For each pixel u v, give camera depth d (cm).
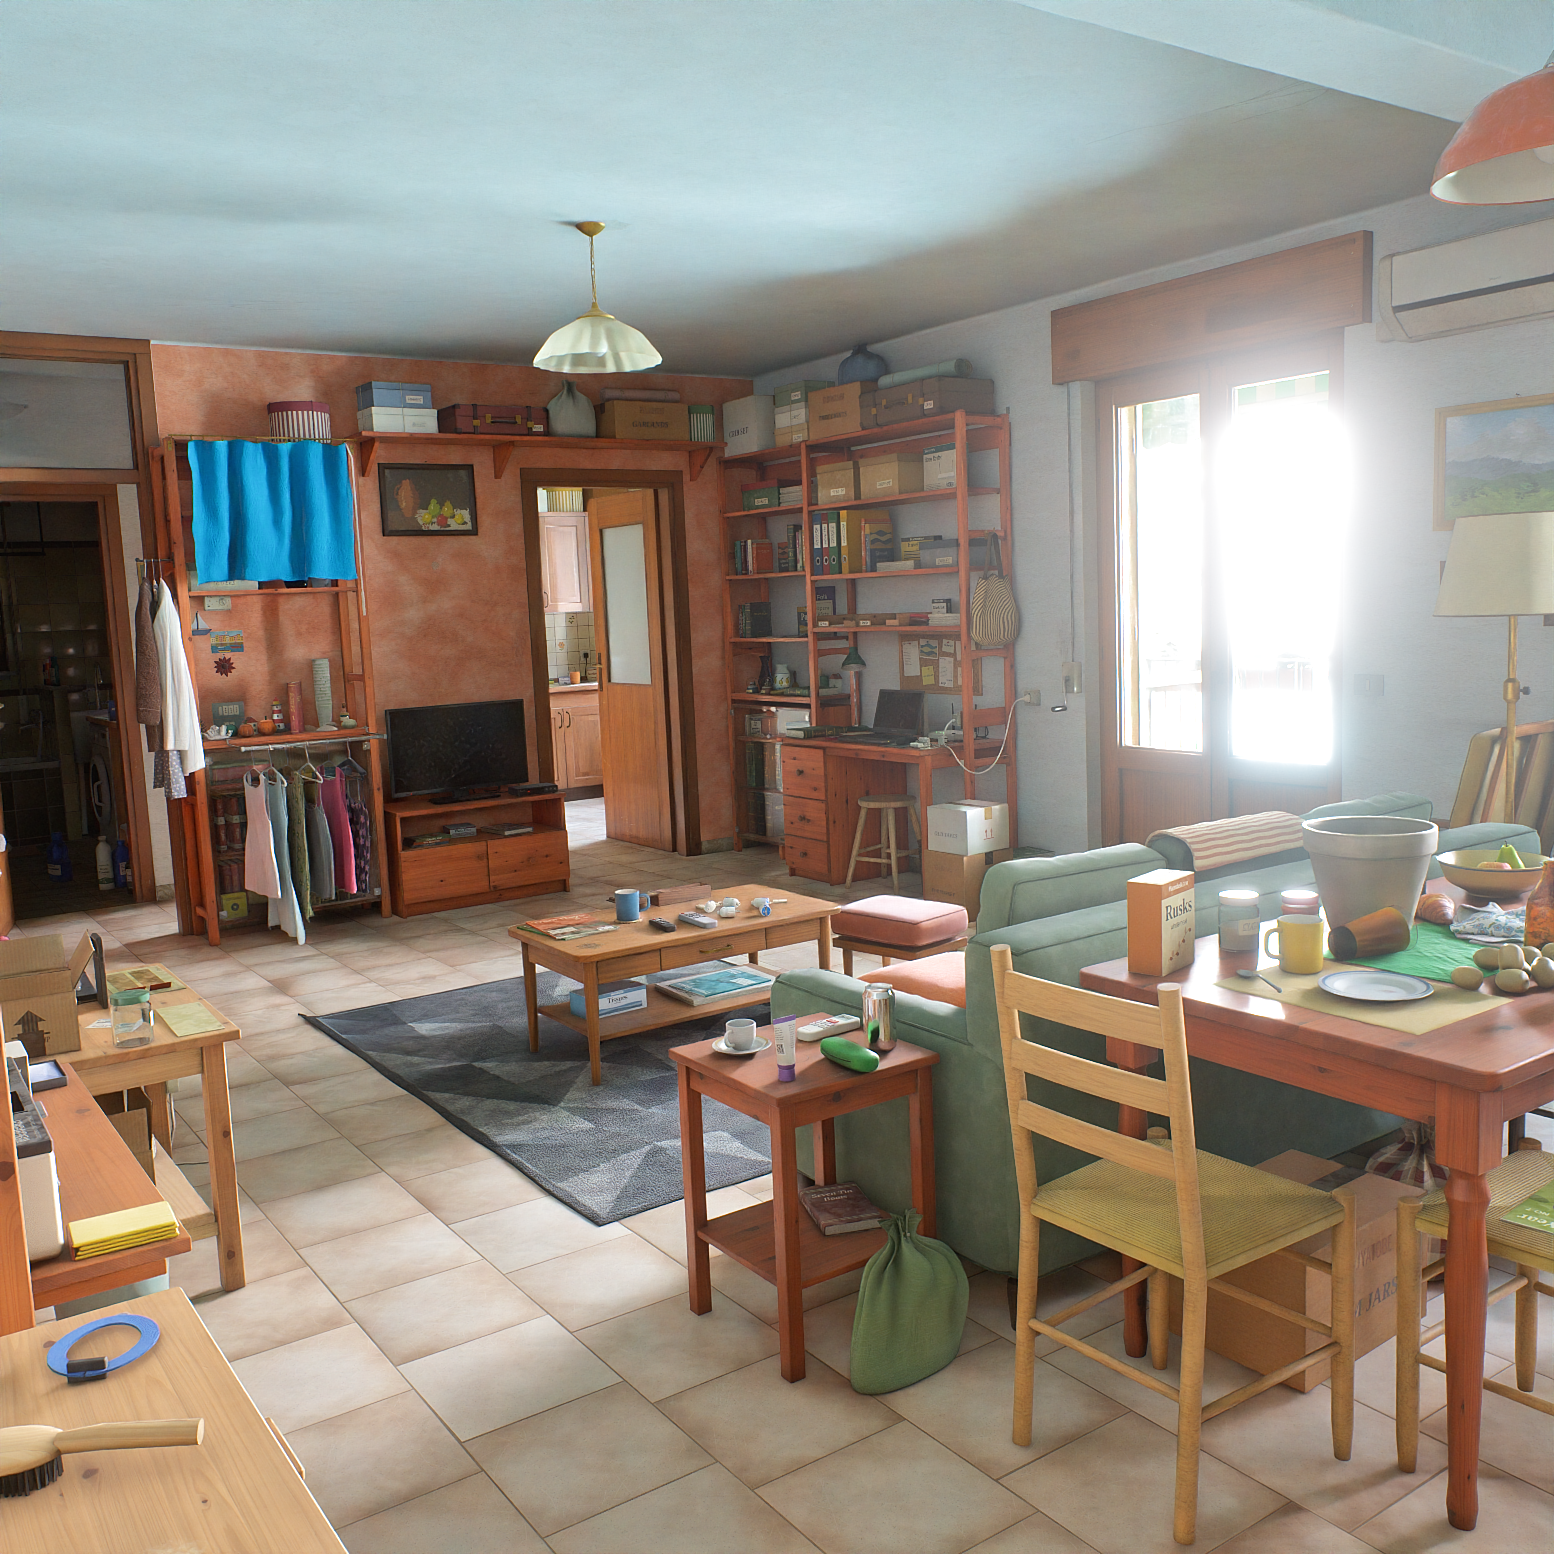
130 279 538.1
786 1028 269.8
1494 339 481.4
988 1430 252.2
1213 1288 272.7
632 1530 229.0
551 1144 394.3
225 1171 314.1
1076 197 480.8
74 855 939.0
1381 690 528.1
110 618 748.7
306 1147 401.4
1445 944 273.8
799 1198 305.9
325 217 466.3
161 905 758.6
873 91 371.5
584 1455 249.9
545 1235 338.4
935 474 686.6
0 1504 112.5
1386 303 489.9
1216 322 563.9
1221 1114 307.0
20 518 1035.7
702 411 792.0
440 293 583.8
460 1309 304.2
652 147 409.2
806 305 638.9
